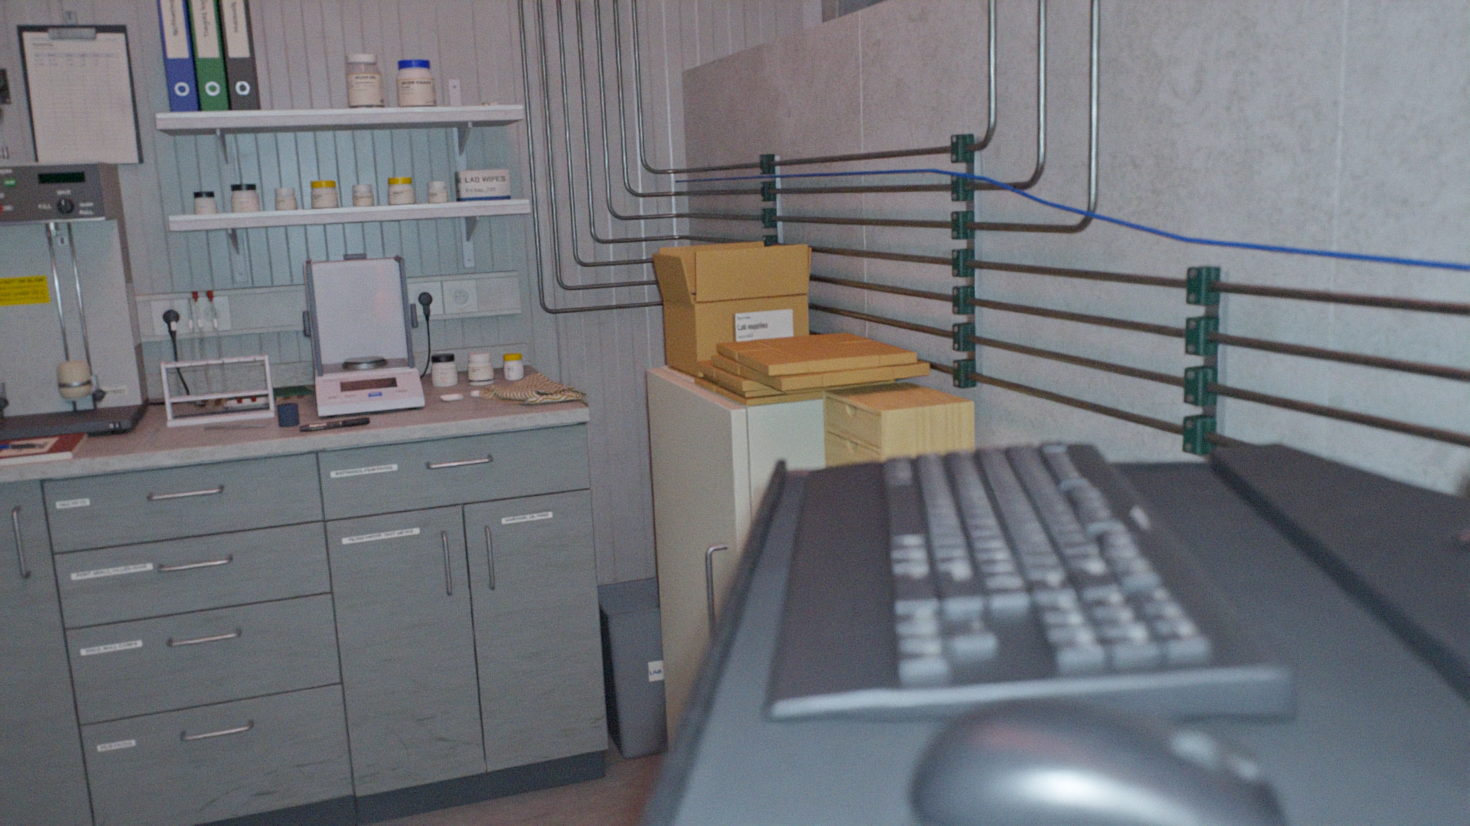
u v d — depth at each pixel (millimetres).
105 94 2871
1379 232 1210
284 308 3040
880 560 635
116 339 2677
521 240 3252
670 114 3326
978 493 720
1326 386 1295
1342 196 1249
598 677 2754
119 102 2883
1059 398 1712
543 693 2718
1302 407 1287
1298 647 531
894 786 426
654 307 3401
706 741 467
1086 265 1673
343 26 3026
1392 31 1173
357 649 2569
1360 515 654
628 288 3368
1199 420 1433
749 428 2104
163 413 2786
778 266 2410
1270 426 1377
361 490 2518
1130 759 372
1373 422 1202
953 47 1948
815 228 2552
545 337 3316
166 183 2956
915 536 651
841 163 2396
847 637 534
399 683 2609
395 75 3083
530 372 3161
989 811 375
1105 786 367
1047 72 1713
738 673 530
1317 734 450
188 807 2510
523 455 2615
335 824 2684
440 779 2674
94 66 2857
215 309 2996
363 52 3050
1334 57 1241
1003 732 386
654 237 3332
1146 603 516
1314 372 1308
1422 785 411
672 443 2469
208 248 3009
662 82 3305
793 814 410
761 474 2125
